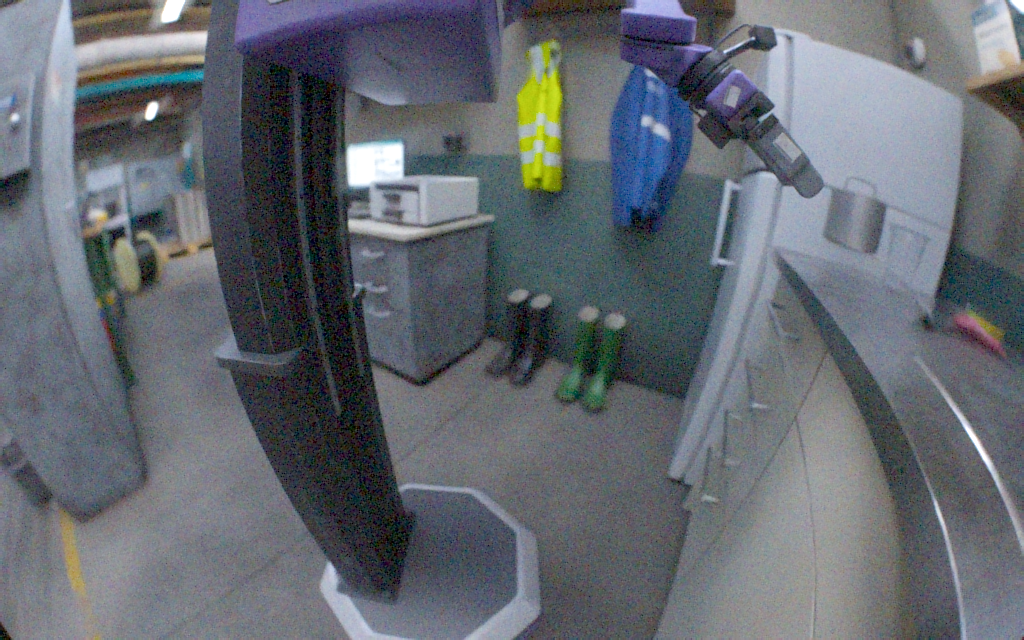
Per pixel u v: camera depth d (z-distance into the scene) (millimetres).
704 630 333
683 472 1075
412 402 1504
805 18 763
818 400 336
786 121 622
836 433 263
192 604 477
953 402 129
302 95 274
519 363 1745
